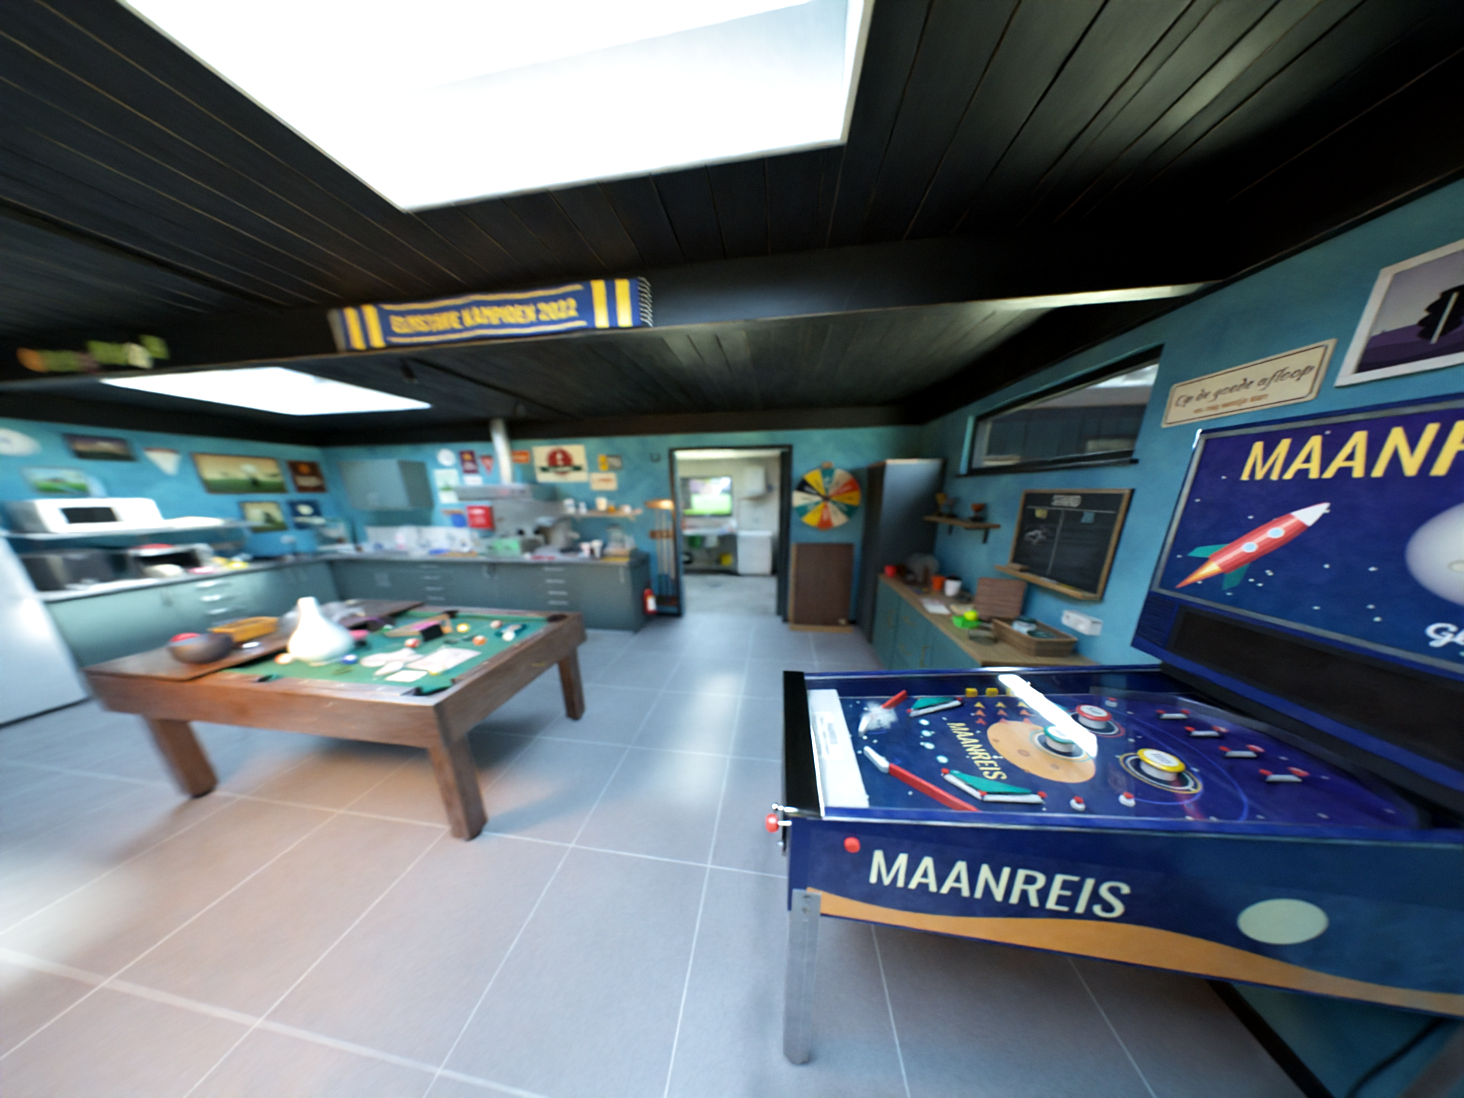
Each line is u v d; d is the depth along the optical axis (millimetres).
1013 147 810
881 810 680
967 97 705
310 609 1591
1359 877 561
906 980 1061
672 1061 915
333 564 4006
